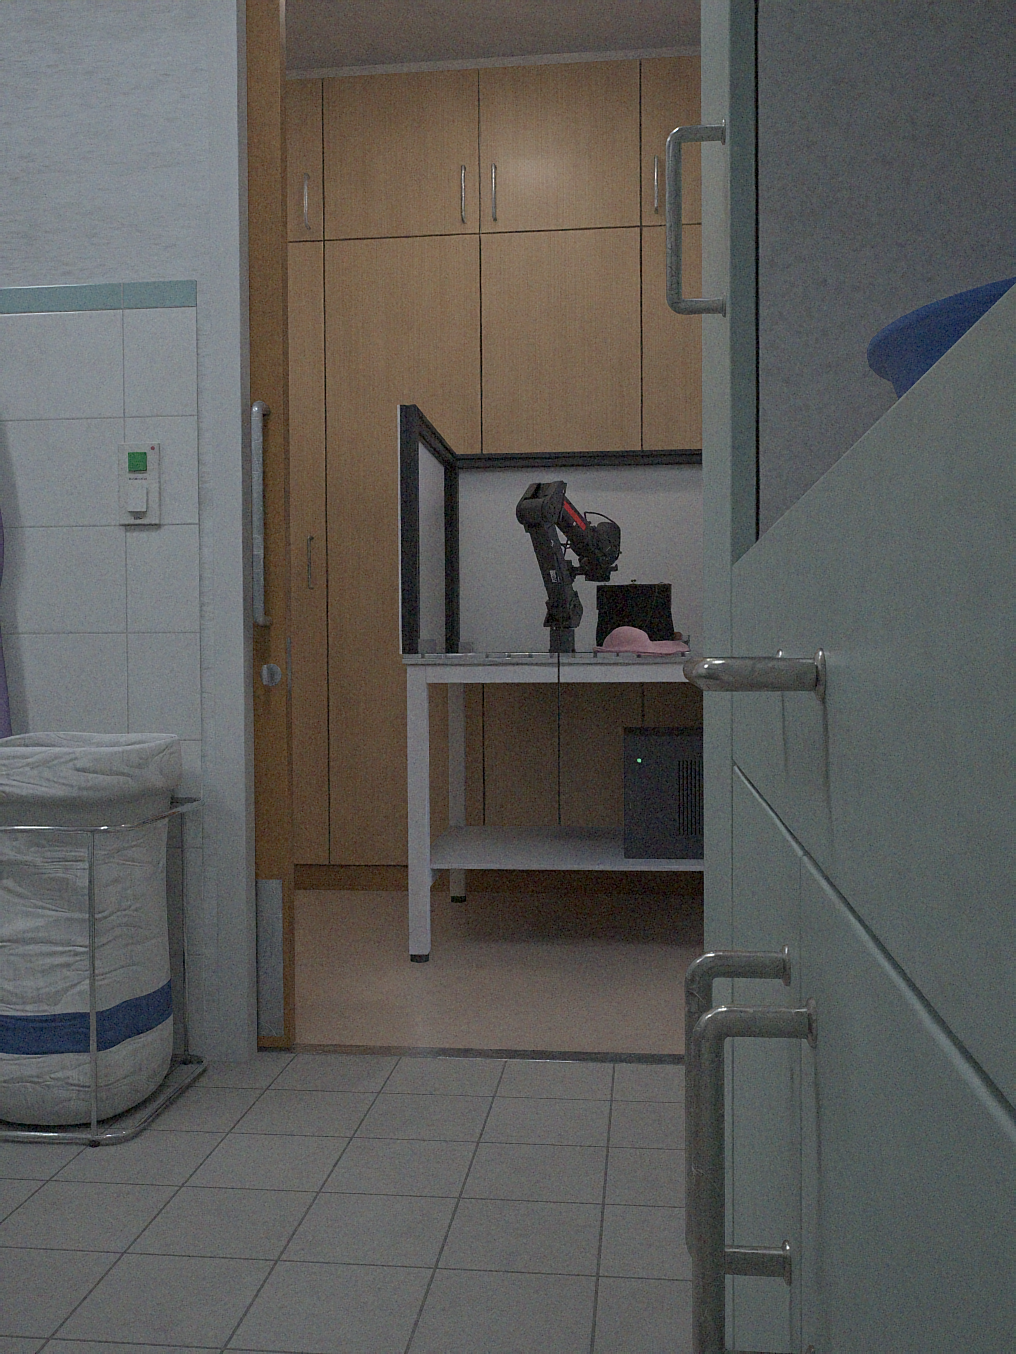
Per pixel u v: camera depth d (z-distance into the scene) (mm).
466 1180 1802
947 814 250
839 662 389
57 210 2341
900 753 296
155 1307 1457
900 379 691
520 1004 2702
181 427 2315
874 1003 331
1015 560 203
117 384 2327
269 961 2387
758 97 889
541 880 3948
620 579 3799
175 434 2316
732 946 904
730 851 905
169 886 2336
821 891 432
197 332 2316
